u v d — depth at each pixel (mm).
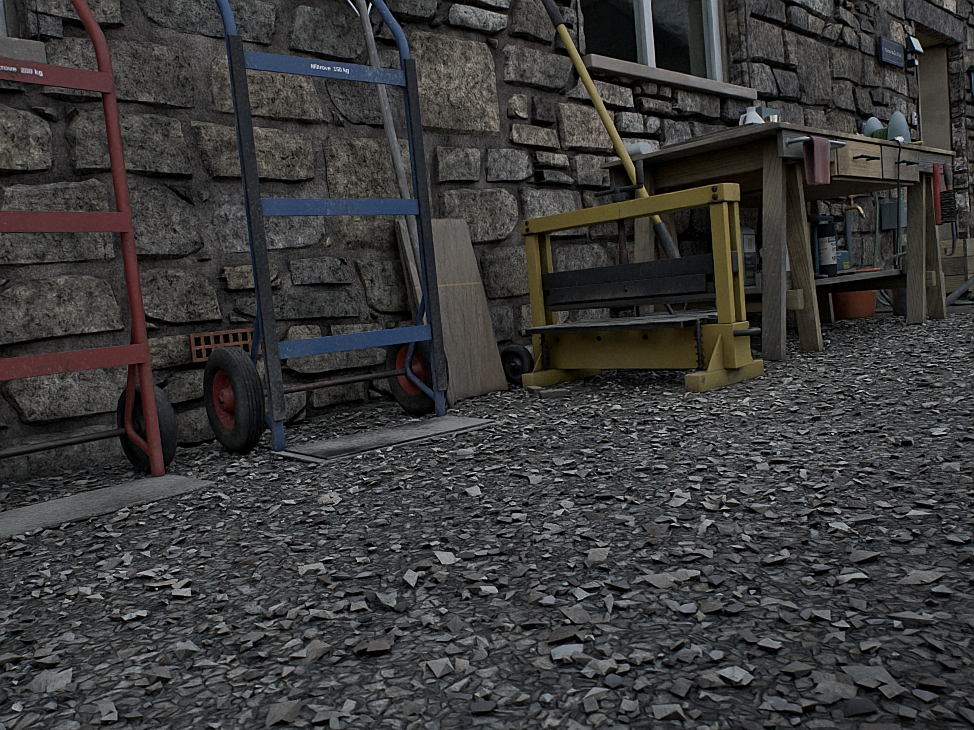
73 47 1941
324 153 2429
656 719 586
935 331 3252
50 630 882
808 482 1169
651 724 580
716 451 1459
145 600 945
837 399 1891
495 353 2688
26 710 695
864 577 798
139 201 2040
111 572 1074
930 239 3871
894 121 4973
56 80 1543
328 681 699
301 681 706
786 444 1457
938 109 6719
